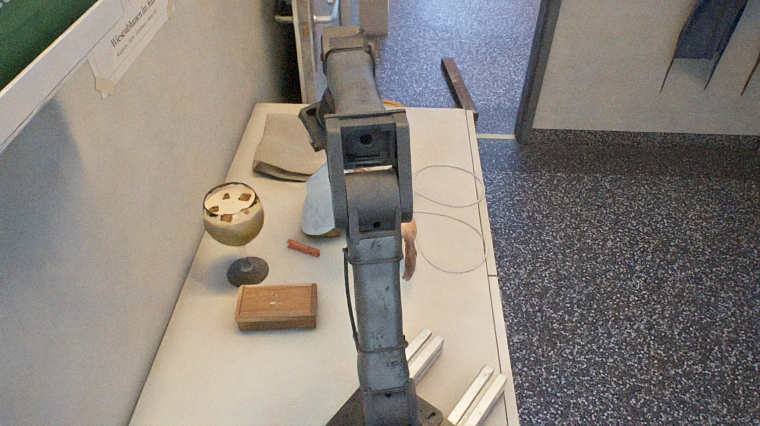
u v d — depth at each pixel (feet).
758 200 8.395
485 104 10.353
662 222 8.007
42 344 2.008
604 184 8.638
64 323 2.141
